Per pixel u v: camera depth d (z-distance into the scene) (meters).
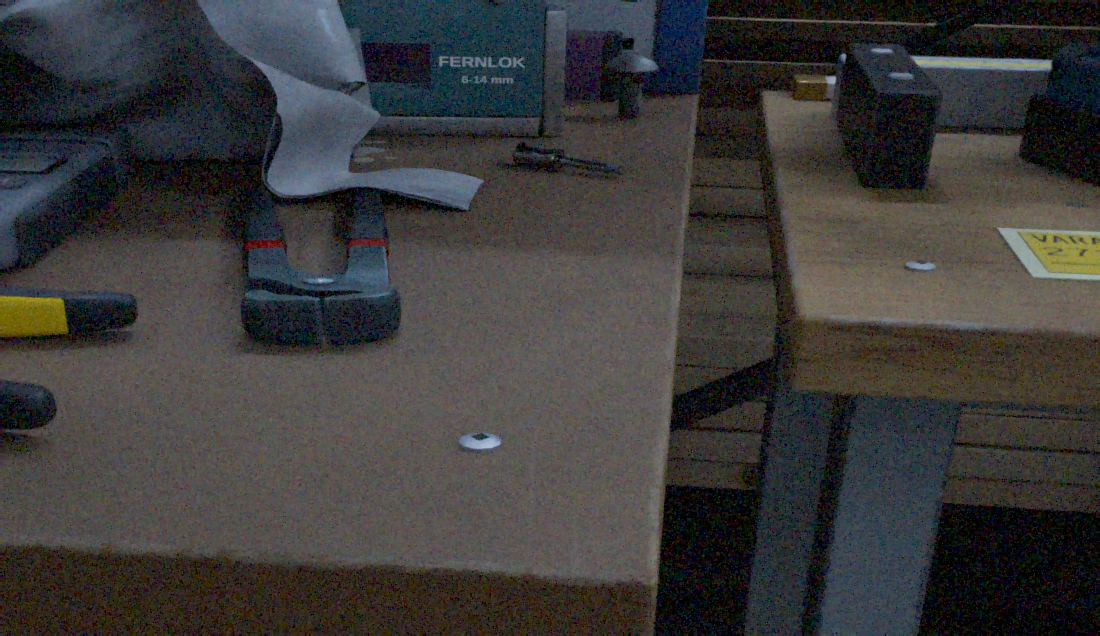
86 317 0.447
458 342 0.458
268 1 0.702
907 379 0.502
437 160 0.717
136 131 0.671
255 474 0.360
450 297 0.503
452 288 0.513
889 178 0.680
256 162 0.701
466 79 0.761
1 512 0.337
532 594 0.318
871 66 0.729
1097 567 1.849
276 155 0.604
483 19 0.746
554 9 0.746
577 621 0.321
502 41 0.753
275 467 0.364
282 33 0.705
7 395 0.368
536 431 0.391
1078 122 0.708
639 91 0.835
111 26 0.578
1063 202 0.664
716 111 1.927
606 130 0.804
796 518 1.032
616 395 0.418
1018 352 0.493
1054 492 1.555
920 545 0.591
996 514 1.985
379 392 0.415
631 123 0.826
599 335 0.468
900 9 2.565
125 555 0.324
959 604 1.747
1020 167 0.735
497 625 0.323
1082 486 1.548
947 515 1.977
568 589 0.317
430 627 0.325
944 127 0.836
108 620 0.333
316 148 0.645
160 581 0.326
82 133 0.634
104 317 0.448
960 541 1.904
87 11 0.562
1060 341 0.489
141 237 0.566
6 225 0.506
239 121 0.645
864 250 0.577
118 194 0.631
